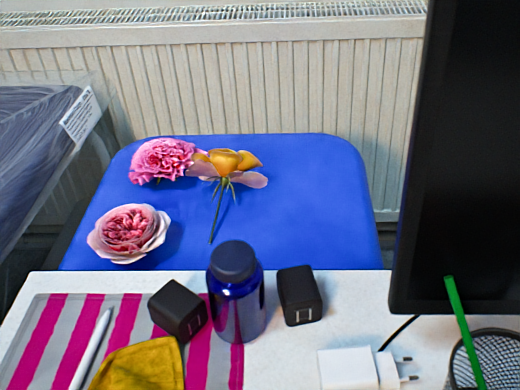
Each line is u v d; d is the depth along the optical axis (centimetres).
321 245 67.4
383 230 158.2
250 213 73.0
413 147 30.7
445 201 32.8
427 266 36.5
